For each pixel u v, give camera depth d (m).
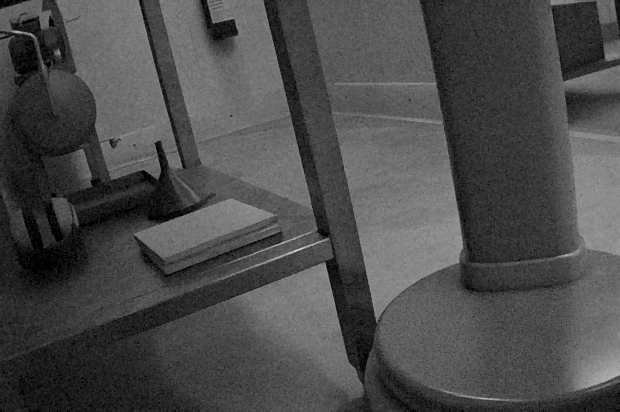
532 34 0.605
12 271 0.965
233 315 1.244
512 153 0.654
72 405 1.020
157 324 0.710
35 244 1.001
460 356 0.601
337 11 3.070
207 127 3.592
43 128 2.179
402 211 1.617
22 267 0.974
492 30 0.613
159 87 3.444
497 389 0.534
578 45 2.297
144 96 3.418
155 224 1.036
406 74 2.722
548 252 0.682
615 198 1.355
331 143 0.762
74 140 2.265
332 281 0.832
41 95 2.159
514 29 0.606
